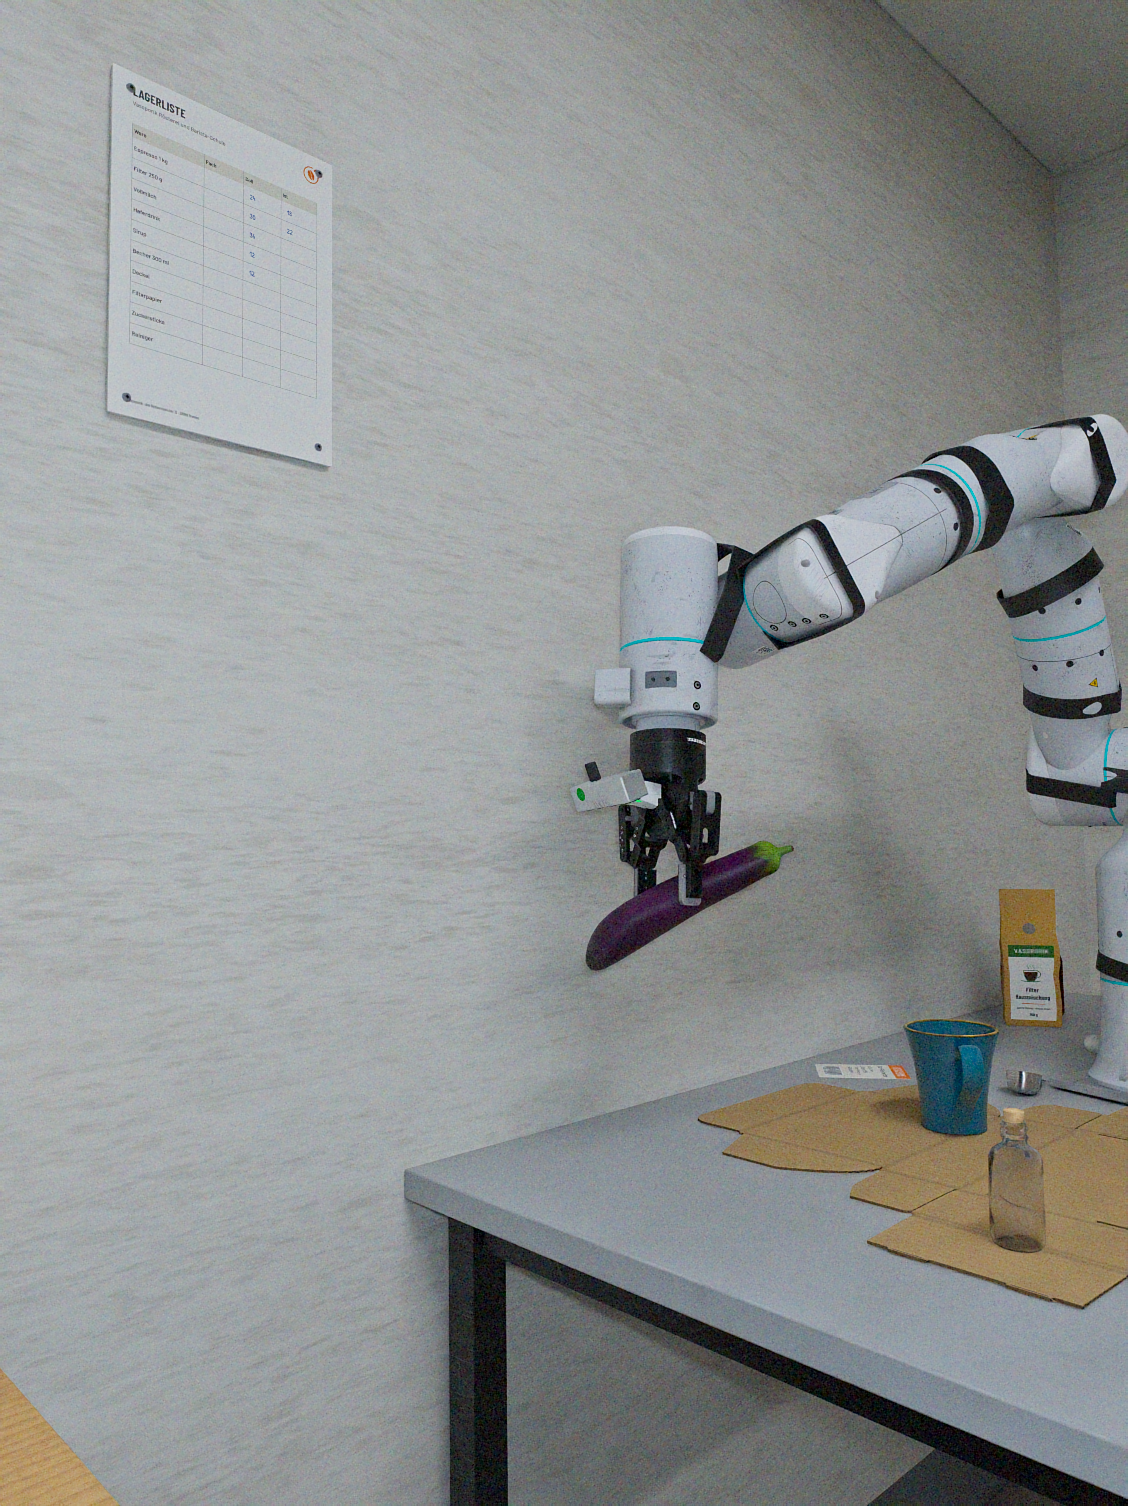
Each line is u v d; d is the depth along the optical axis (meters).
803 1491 1.448
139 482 0.903
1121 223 2.216
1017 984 1.722
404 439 1.094
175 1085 0.895
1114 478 1.124
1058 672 1.273
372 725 1.048
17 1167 0.809
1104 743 1.305
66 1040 0.838
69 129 0.880
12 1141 0.808
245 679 0.959
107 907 0.865
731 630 1.042
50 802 0.840
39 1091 0.823
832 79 1.712
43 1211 0.820
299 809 0.988
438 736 1.102
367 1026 1.025
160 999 0.890
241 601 0.961
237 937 0.940
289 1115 0.964
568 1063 1.200
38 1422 0.605
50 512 0.853
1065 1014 1.815
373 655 1.054
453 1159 1.071
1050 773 1.333
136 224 0.907
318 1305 0.973
